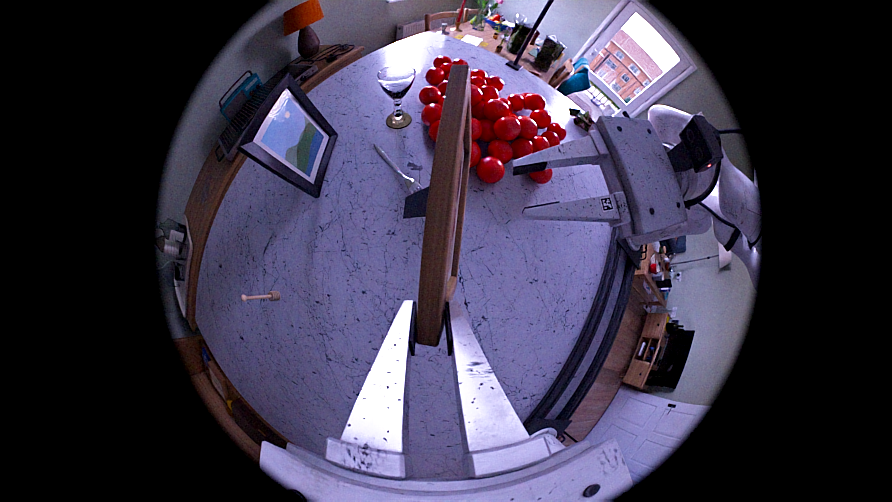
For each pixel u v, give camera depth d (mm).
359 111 362
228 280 210
